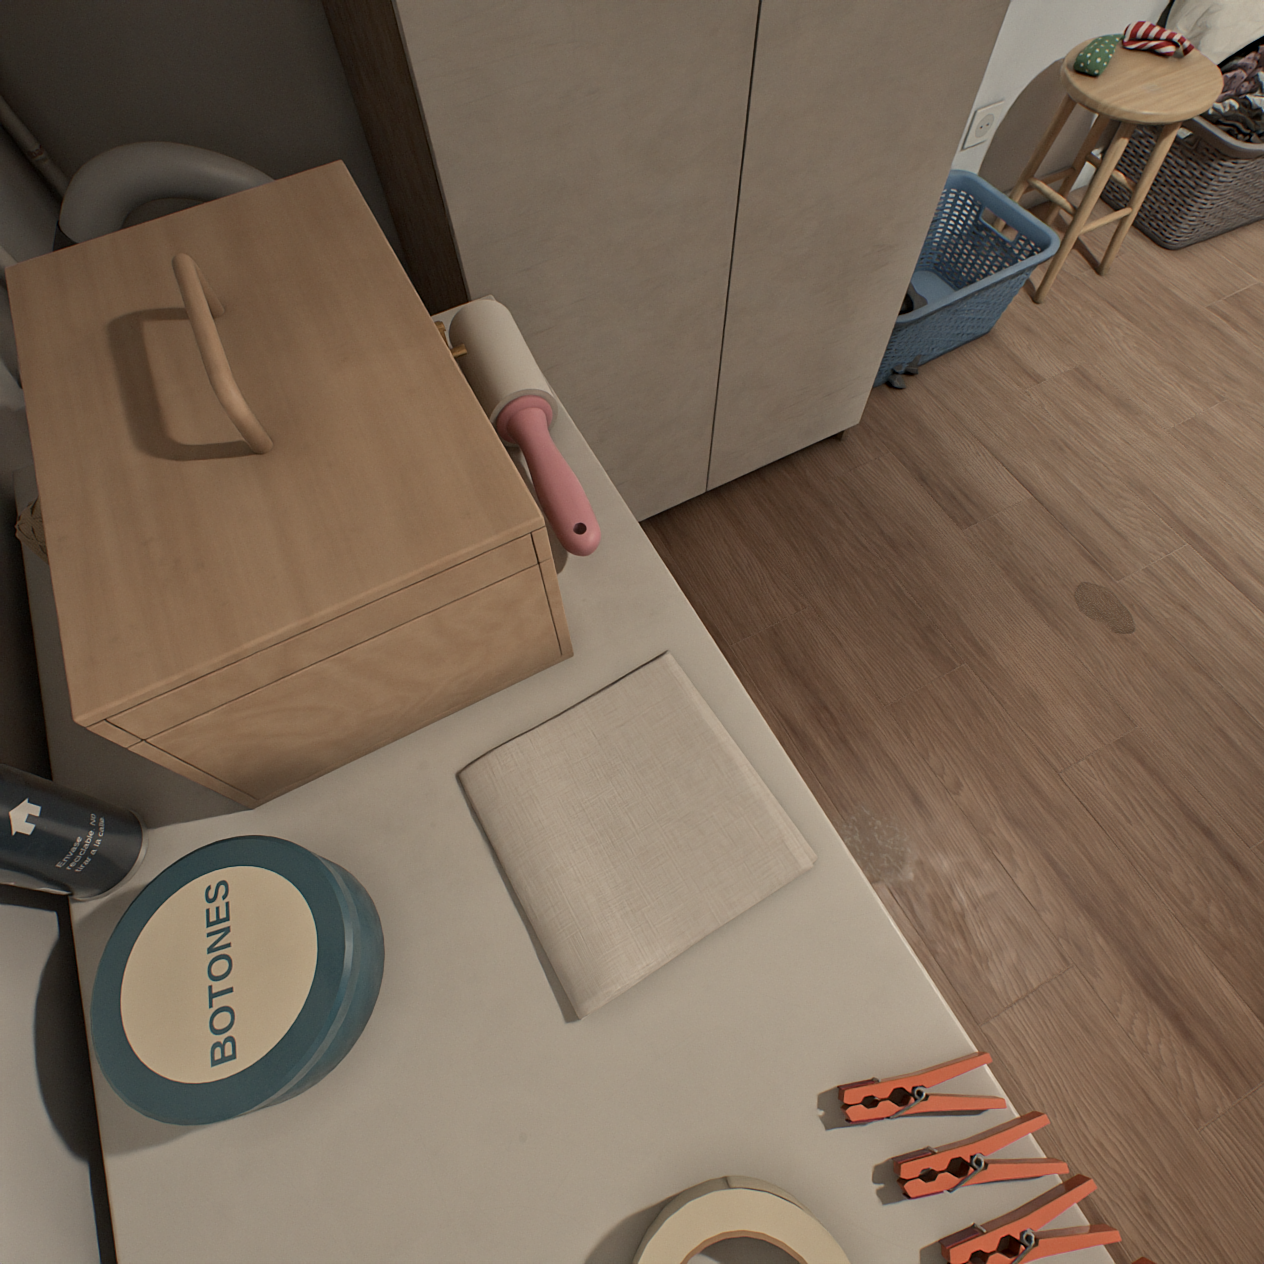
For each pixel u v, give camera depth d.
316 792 0.419
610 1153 0.334
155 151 0.540
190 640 0.301
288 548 0.321
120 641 0.302
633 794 0.407
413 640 0.353
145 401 0.366
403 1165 0.335
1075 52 1.581
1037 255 1.594
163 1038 0.317
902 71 0.944
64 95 0.943
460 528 0.322
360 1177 0.334
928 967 1.171
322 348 0.379
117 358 0.382
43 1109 0.339
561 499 0.465
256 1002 0.322
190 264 0.357
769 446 1.516
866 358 1.426
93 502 0.337
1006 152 1.842
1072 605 1.462
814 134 0.957
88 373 0.377
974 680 1.396
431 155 0.772
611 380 1.144
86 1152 0.351
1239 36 1.601
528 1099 0.345
